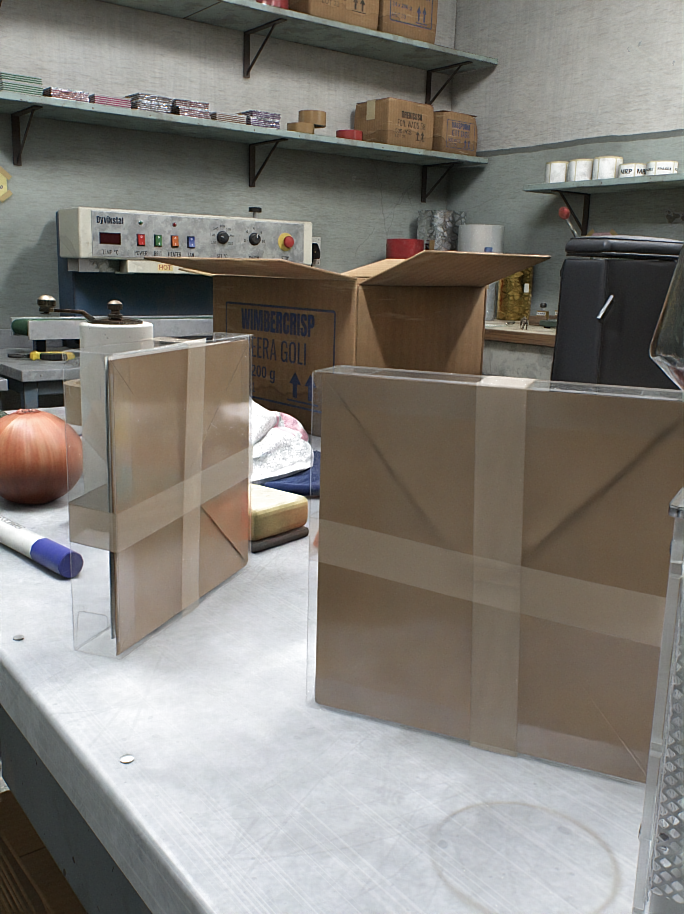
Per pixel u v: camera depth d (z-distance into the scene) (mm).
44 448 695
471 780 349
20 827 1066
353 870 295
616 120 3069
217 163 3103
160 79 2925
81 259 2557
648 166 2814
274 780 345
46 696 407
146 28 2866
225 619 501
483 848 308
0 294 2744
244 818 321
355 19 3032
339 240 3478
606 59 3076
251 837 311
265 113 2943
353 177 3463
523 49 3362
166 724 385
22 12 2635
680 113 2876
